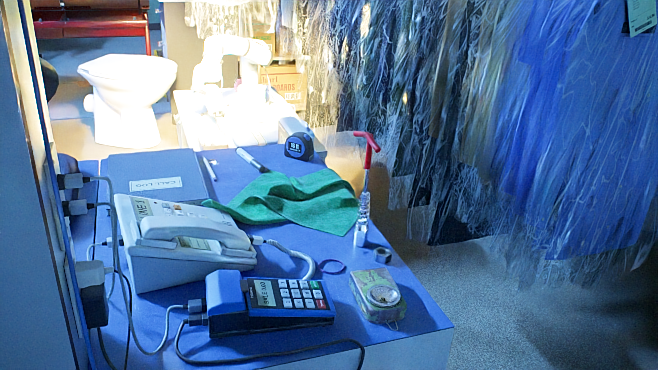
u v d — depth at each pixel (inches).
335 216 44.55
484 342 81.07
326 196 47.62
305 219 43.71
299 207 44.59
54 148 25.04
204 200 45.05
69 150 135.18
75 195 44.10
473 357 78.12
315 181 50.16
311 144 53.98
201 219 35.67
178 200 44.35
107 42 242.83
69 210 25.51
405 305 33.31
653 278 98.41
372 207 117.15
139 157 51.46
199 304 32.03
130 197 38.24
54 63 207.21
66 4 161.42
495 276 96.56
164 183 46.90
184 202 44.52
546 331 83.95
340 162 137.51
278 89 165.13
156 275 34.12
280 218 43.24
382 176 131.44
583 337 83.07
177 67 148.02
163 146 140.55
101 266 27.28
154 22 269.79
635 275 99.01
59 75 193.12
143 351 28.68
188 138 92.92
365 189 39.07
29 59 21.31
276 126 94.18
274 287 32.98
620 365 77.92
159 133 142.87
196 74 95.87
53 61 209.75
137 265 33.24
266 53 102.11
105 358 28.82
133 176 47.80
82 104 166.46
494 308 88.44
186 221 34.70
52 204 23.91
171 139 145.04
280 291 32.75
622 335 83.87
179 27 143.57
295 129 68.73
